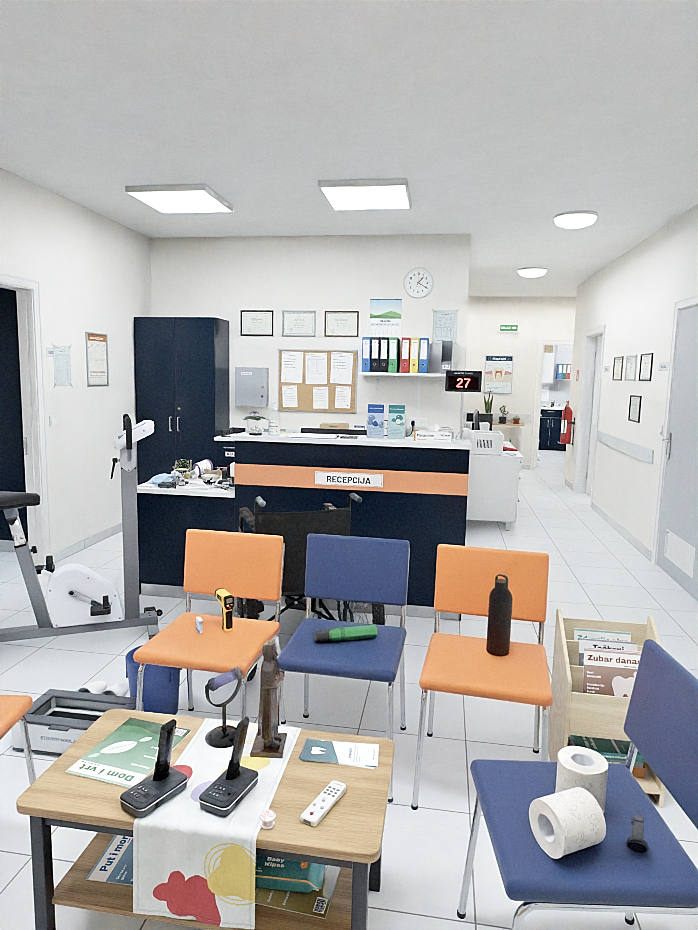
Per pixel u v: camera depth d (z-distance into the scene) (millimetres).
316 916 1573
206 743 1801
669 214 4962
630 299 6243
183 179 4322
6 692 2942
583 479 8376
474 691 2107
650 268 5660
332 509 3158
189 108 3150
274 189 4512
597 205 4749
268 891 1644
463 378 3880
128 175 4259
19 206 4349
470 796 2282
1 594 4208
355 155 3776
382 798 1584
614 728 2232
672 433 4947
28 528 4771
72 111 3218
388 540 2580
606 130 3317
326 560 2624
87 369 5238
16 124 3406
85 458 5285
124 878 1676
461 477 3759
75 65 2729
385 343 5728
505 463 6135
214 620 2611
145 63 2698
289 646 2378
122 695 2885
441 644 2424
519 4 2214
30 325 4550
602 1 2186
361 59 2624
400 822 2141
